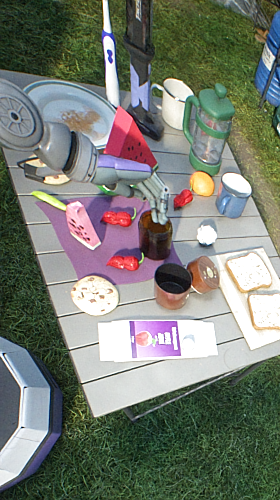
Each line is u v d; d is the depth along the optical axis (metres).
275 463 1.385
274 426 1.426
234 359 0.648
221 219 0.717
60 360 1.035
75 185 0.552
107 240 0.562
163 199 0.444
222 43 1.931
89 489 0.992
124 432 1.085
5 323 0.968
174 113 0.671
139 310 0.566
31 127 0.278
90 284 0.519
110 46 0.522
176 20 1.728
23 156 0.512
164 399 1.198
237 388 1.376
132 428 1.112
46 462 0.945
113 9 1.479
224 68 1.841
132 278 0.572
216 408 1.303
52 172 0.359
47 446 0.872
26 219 0.494
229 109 0.592
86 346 0.511
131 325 0.542
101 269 0.545
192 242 0.661
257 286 0.696
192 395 1.262
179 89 0.674
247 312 0.680
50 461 0.952
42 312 1.036
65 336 0.490
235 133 1.765
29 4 1.250
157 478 1.116
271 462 1.373
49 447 0.895
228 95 1.824
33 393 0.797
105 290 0.530
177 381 0.574
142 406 1.148
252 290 0.701
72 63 1.300
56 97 0.562
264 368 1.473
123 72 1.449
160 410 1.178
